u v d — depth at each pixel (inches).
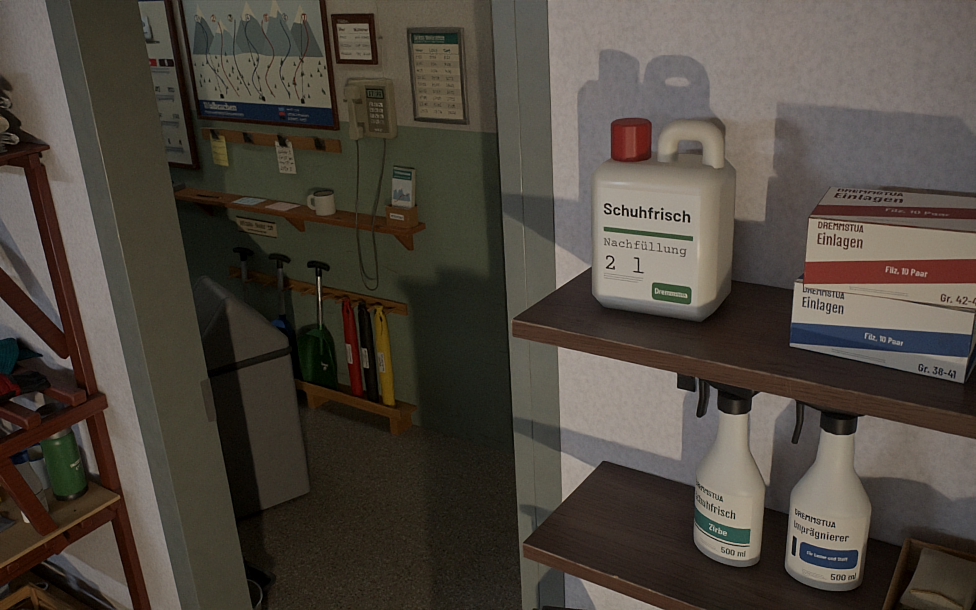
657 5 40.21
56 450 81.38
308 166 149.21
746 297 40.39
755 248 41.41
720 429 40.32
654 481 48.37
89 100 67.27
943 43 34.27
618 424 49.33
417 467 142.91
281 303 161.95
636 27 41.12
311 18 137.41
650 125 37.75
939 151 35.62
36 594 94.75
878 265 32.07
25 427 75.43
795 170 39.16
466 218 133.74
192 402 79.95
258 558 124.04
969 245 30.34
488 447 147.11
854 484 38.00
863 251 32.16
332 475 142.32
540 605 57.62
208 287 128.17
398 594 115.39
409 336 149.05
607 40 42.15
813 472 38.65
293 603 115.05
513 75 45.52
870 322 33.18
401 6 127.55
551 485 53.56
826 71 37.05
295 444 133.51
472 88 125.34
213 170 163.70
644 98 42.06
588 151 44.71
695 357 35.21
